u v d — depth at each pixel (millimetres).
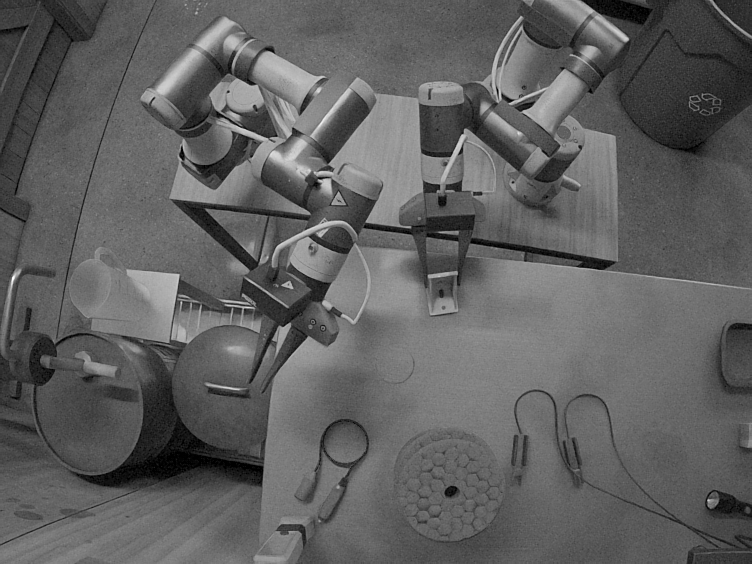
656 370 815
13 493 790
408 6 2043
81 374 997
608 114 1918
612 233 966
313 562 755
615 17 2045
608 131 1900
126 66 2010
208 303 1503
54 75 1999
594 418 800
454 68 1963
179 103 581
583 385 813
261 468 1641
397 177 994
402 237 1809
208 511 1034
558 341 830
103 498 931
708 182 1853
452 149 654
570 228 969
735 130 1913
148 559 677
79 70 2022
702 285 847
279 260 1796
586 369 819
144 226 1833
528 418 803
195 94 593
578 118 1912
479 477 614
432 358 828
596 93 1941
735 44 1181
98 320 1239
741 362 808
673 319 834
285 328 841
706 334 826
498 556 753
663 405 801
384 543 762
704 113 1552
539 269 857
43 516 723
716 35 1211
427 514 604
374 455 795
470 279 855
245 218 1832
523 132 662
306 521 741
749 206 1830
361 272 860
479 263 861
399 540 763
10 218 1744
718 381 806
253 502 1188
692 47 1327
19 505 740
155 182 1873
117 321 1238
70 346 1043
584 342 829
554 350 827
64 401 1014
